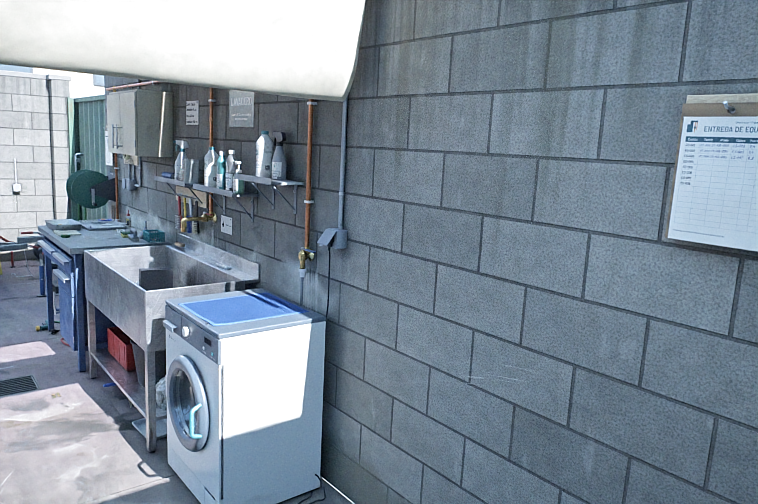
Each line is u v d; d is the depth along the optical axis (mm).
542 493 1882
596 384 1707
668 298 1528
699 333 1474
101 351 3899
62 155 7275
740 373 1407
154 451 3055
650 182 1544
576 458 1776
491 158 1949
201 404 2457
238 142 3356
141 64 1813
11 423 3270
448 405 2186
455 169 2077
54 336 4686
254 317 2578
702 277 1459
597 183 1661
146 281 3768
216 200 3640
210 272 3534
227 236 3553
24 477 2771
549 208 1789
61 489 2694
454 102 2059
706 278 1452
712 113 1388
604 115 1630
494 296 1980
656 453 1581
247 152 3279
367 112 2435
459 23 2015
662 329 1546
